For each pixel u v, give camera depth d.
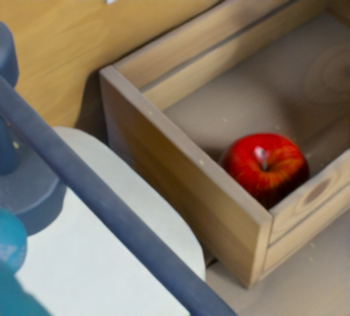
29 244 0.294
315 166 0.580
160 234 0.334
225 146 0.595
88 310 0.307
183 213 0.547
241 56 0.645
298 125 0.608
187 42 0.572
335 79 0.641
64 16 0.484
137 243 0.190
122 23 0.530
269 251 0.490
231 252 0.509
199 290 0.181
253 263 0.487
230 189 0.461
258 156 0.516
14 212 0.274
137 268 0.320
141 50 0.545
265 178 0.496
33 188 0.280
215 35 0.593
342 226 0.557
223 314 0.177
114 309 0.313
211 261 0.542
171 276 0.184
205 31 0.579
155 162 0.536
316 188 0.469
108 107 0.555
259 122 0.611
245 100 0.627
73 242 0.305
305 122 0.610
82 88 0.551
